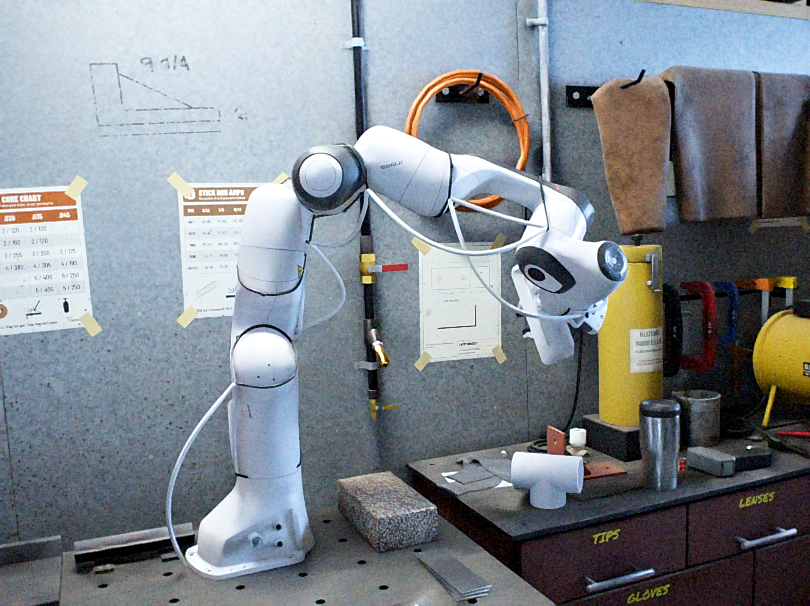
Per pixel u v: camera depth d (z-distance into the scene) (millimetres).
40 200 1465
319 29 1647
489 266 1850
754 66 2123
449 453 1849
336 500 1748
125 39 1501
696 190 1862
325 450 1728
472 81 1748
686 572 1535
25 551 1292
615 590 1469
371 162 1252
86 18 1470
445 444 1843
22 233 1458
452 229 1805
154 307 1563
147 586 1209
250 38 1593
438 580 1189
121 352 1546
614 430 1754
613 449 1762
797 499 1643
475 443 1874
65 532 1530
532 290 1435
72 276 1498
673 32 2006
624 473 1652
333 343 1716
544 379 1936
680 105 1838
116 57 1497
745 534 1590
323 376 1713
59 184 1477
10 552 1283
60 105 1466
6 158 1437
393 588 1175
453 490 1592
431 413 1822
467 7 1775
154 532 1352
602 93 1799
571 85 1893
